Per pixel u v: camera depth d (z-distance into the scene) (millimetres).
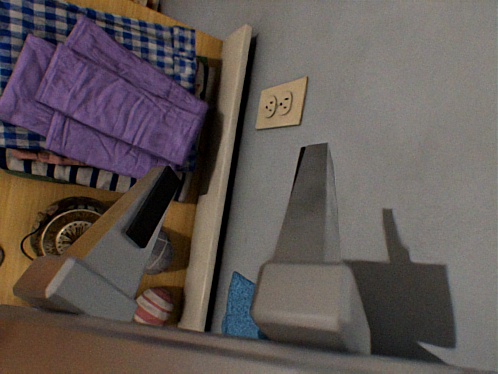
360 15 376
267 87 529
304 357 53
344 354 51
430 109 290
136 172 454
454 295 254
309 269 54
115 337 57
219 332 560
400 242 298
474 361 237
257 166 524
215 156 578
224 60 598
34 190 478
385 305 303
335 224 80
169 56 488
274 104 492
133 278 100
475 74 262
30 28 387
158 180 113
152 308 539
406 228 295
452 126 272
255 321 52
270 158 495
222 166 549
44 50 386
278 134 485
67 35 411
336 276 51
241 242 536
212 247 552
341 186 367
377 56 347
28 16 384
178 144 471
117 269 95
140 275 103
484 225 243
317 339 51
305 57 453
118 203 106
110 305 91
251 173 537
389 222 310
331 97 399
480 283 240
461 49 274
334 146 384
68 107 397
